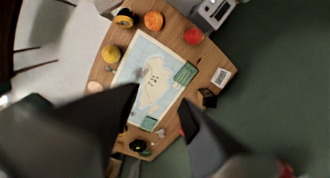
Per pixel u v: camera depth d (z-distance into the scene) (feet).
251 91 1.353
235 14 2.924
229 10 2.207
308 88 0.654
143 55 1.423
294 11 0.968
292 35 0.978
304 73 0.735
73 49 3.398
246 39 1.943
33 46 2.756
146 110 1.840
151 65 1.502
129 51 1.370
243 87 1.517
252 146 0.973
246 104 1.332
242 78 1.617
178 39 1.391
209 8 2.161
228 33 2.760
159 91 1.706
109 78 1.497
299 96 0.729
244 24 2.233
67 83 3.960
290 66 0.929
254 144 0.965
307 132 0.530
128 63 1.442
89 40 3.398
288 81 0.904
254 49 1.630
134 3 1.102
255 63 1.493
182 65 1.565
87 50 3.550
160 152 2.481
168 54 1.464
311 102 0.587
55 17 2.597
